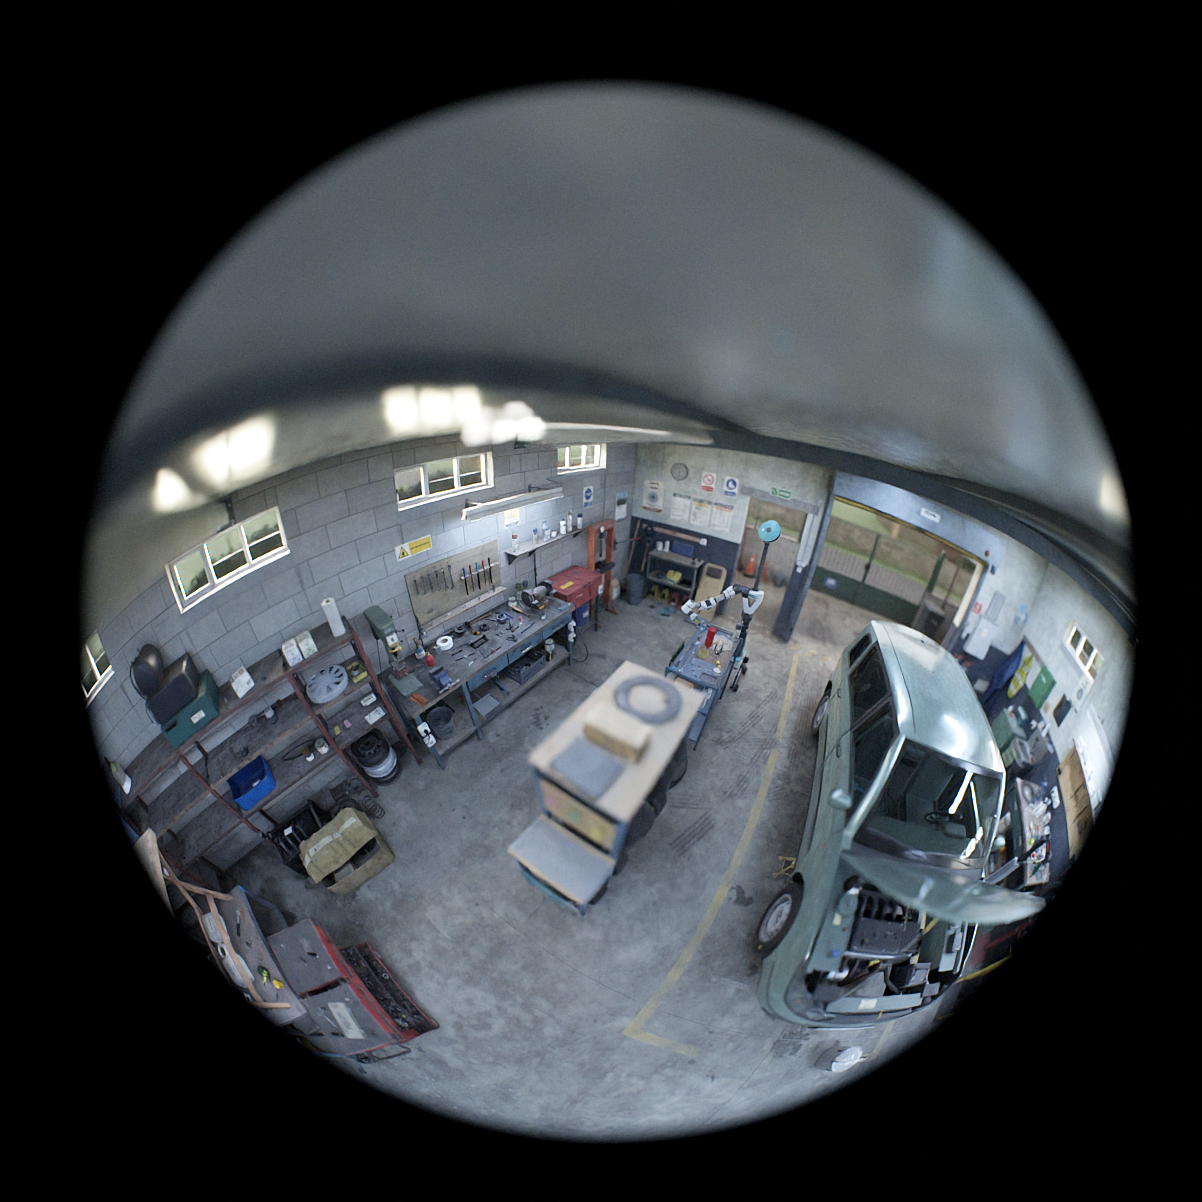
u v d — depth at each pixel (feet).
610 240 0.516
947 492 3.917
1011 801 3.289
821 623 17.447
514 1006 3.102
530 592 11.095
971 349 0.345
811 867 4.450
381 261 0.365
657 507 17.090
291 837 4.369
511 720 10.786
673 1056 1.898
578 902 3.987
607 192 0.291
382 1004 1.707
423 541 8.268
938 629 15.396
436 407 3.134
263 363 0.510
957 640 9.807
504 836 7.181
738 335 1.250
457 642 9.741
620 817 3.632
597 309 1.064
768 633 16.276
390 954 3.401
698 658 9.768
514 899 5.675
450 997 2.904
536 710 11.292
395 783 7.885
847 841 4.034
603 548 16.877
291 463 3.576
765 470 13.109
